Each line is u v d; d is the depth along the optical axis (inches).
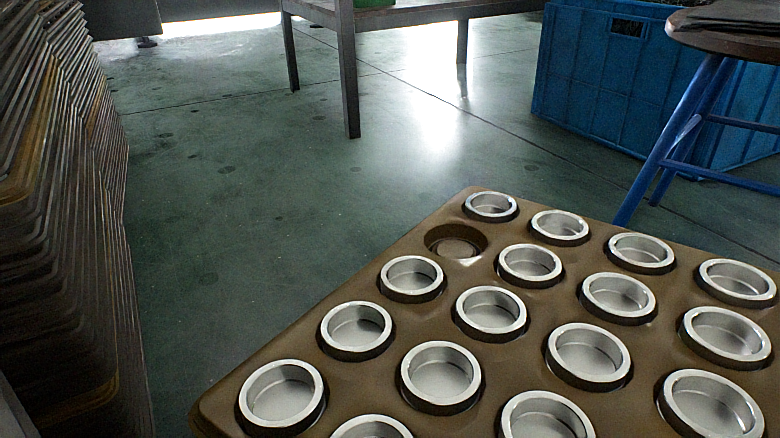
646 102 37.56
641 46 36.73
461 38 67.19
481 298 11.45
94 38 79.15
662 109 36.43
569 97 44.45
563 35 43.18
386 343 10.16
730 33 18.59
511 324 10.33
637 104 38.41
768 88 34.52
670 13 34.19
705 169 21.73
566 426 8.70
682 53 34.18
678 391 9.25
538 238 13.50
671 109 36.00
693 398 9.14
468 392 8.85
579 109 43.77
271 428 8.34
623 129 40.18
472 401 8.96
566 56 43.50
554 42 44.31
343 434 8.21
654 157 22.89
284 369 9.59
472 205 15.31
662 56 35.54
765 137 37.76
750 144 36.59
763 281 11.44
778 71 33.70
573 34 42.17
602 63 40.04
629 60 38.02
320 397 8.86
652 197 32.81
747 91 33.48
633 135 39.48
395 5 43.05
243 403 8.77
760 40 17.46
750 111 34.90
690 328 10.08
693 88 21.19
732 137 35.41
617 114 40.32
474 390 8.89
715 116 27.53
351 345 10.53
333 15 41.26
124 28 80.43
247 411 8.63
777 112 36.82
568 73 43.81
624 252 13.20
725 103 32.35
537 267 12.73
